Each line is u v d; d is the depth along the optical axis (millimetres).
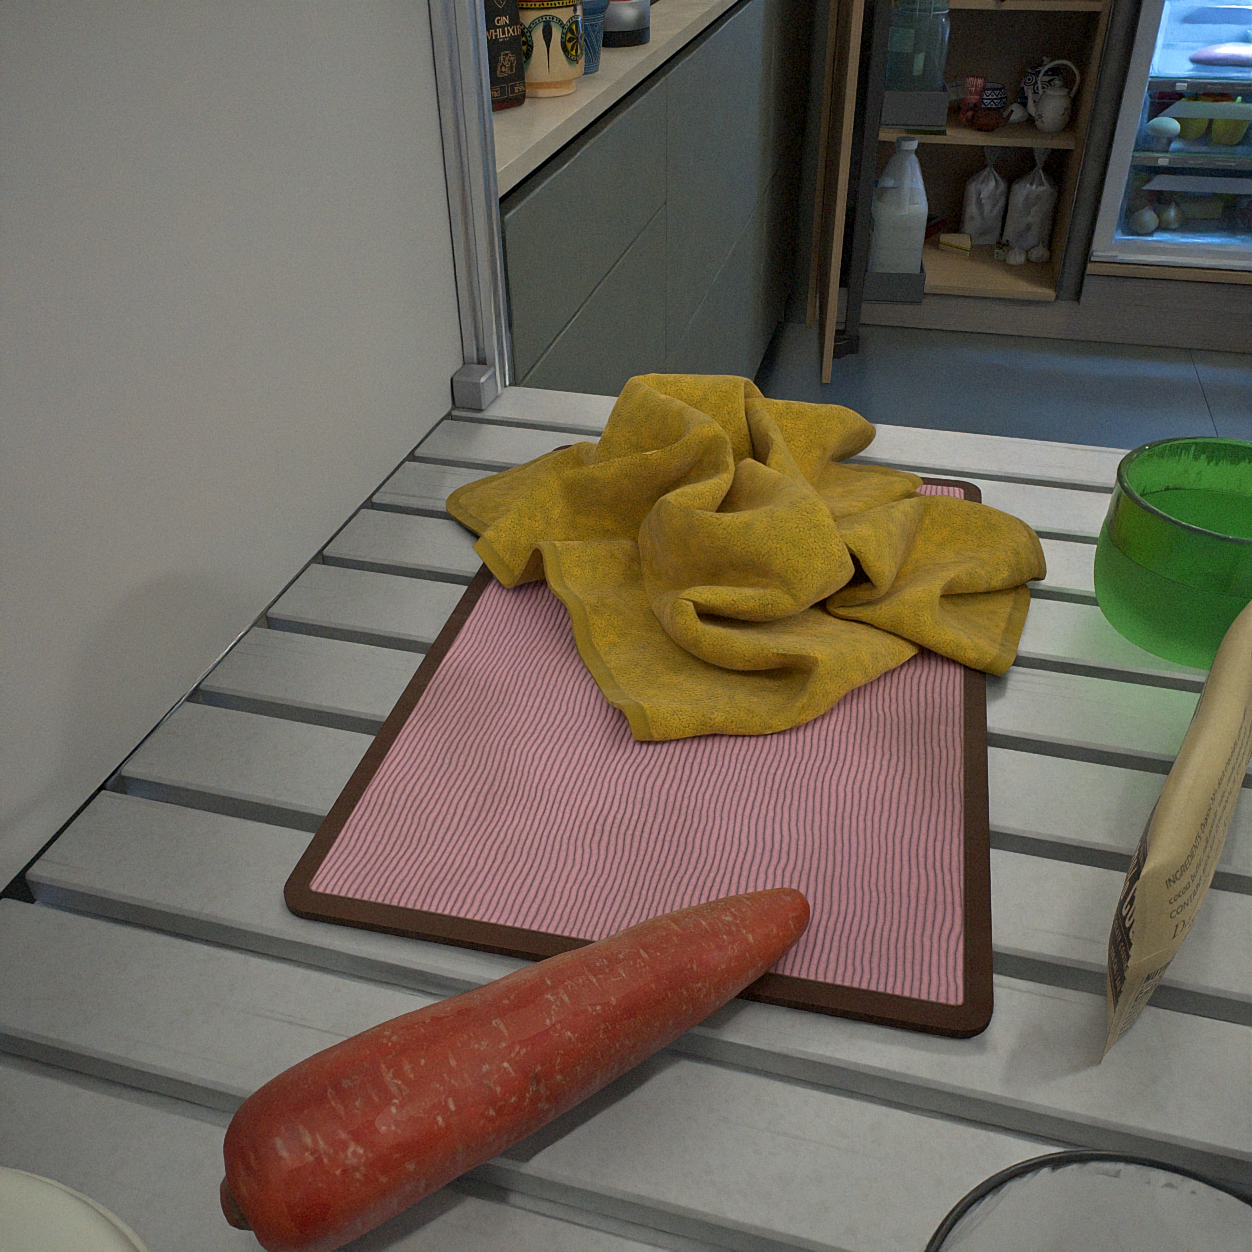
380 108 511
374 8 494
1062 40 3076
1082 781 388
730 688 416
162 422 398
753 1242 272
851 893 346
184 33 381
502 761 396
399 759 397
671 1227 278
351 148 492
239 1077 304
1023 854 362
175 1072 306
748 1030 312
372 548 516
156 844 372
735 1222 271
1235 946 332
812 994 317
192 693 628
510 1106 267
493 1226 271
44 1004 323
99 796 391
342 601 482
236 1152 249
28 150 325
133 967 333
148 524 399
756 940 305
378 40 501
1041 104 2941
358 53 487
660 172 1491
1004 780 389
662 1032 289
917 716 411
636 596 469
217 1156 286
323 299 488
